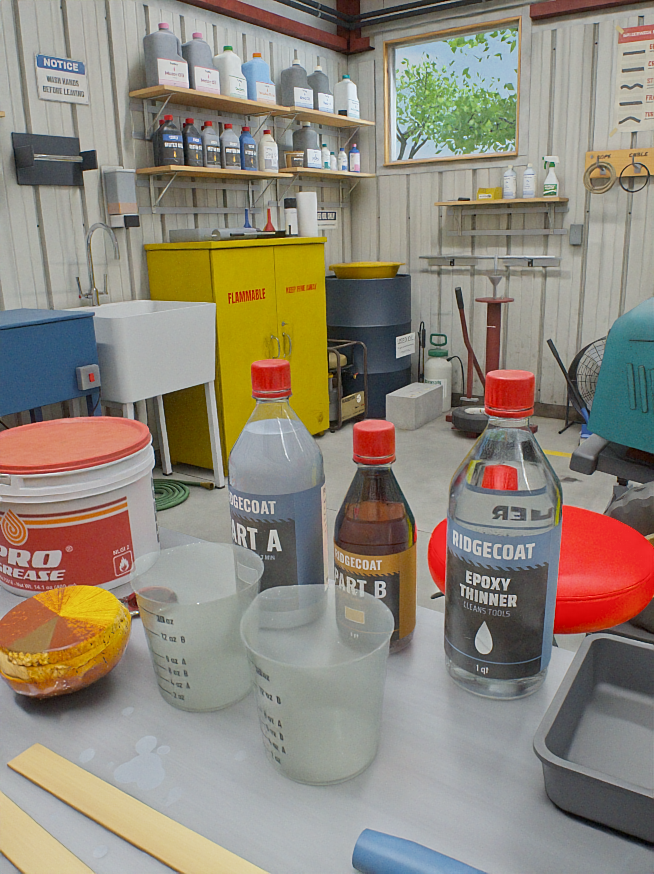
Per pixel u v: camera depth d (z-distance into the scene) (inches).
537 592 19.56
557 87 148.27
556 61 146.97
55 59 110.00
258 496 23.21
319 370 153.34
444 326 178.49
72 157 111.42
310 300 147.02
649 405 68.62
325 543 25.04
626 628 68.30
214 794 17.47
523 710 20.21
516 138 155.93
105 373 107.34
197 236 126.13
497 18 151.31
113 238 113.60
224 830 16.36
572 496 119.52
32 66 107.19
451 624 20.93
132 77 122.92
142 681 22.11
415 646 23.59
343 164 169.09
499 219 163.31
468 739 19.13
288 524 23.50
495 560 19.22
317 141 169.51
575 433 155.47
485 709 20.33
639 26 136.16
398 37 165.40
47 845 15.80
